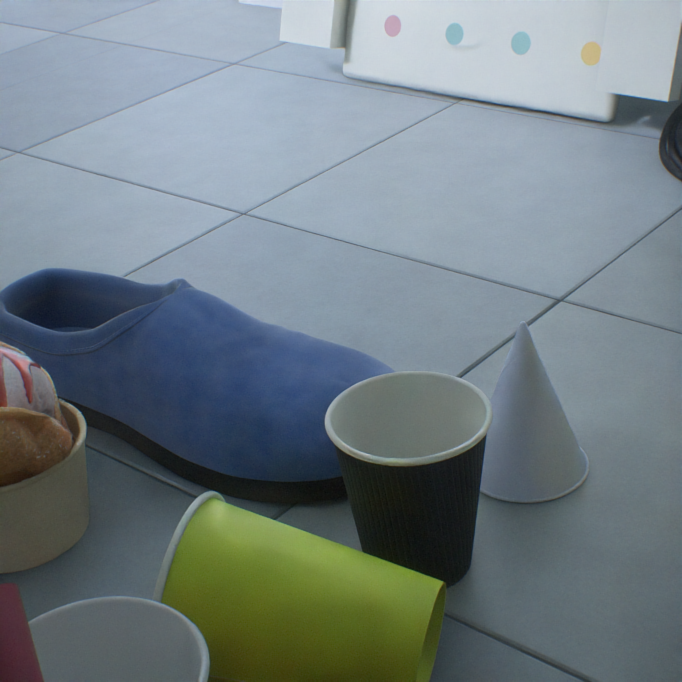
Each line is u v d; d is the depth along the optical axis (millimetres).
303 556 545
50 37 1606
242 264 974
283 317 892
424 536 601
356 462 586
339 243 992
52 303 860
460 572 628
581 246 949
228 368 711
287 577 536
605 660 576
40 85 1428
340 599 532
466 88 1243
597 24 1144
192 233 1033
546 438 679
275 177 1124
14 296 829
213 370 712
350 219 1030
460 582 631
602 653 580
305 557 544
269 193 1093
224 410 700
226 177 1134
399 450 652
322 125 1231
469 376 801
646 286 885
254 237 1016
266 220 1046
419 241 982
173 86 1381
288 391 698
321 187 1094
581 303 872
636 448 718
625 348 815
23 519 652
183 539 545
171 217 1066
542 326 849
